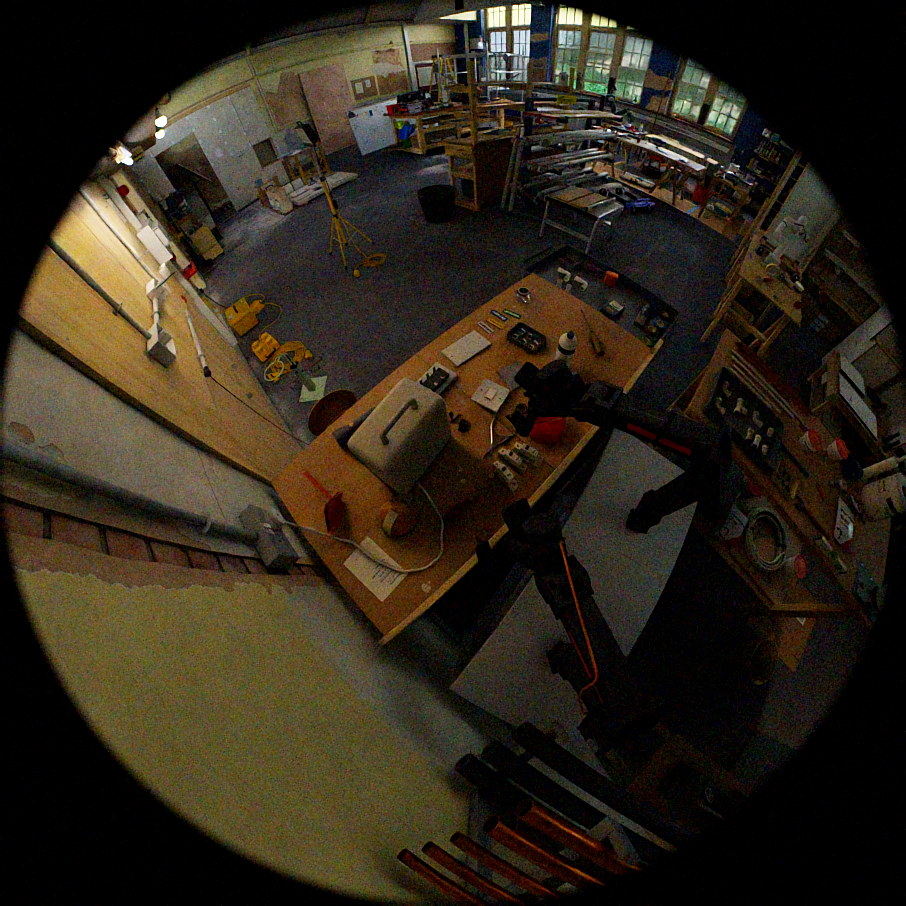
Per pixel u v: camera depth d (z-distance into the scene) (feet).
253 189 13.670
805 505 2.202
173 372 2.157
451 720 1.878
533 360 3.152
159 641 0.632
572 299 3.493
